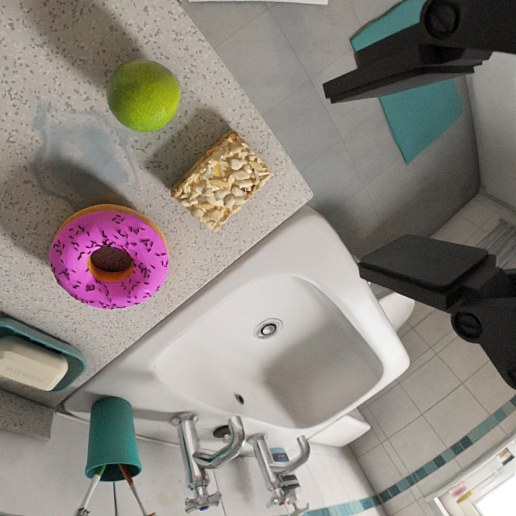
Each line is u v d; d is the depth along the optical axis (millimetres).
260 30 918
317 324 686
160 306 328
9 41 159
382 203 1527
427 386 1342
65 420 377
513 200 1497
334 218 1473
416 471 1134
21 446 295
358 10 963
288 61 1005
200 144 249
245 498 555
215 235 302
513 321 62
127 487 375
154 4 180
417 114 1290
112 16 176
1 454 267
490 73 1084
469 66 69
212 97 231
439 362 1375
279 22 919
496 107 1188
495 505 964
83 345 323
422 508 1021
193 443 427
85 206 242
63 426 367
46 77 182
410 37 65
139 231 238
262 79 1015
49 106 193
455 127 1414
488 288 75
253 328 623
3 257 238
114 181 240
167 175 254
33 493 265
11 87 176
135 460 327
